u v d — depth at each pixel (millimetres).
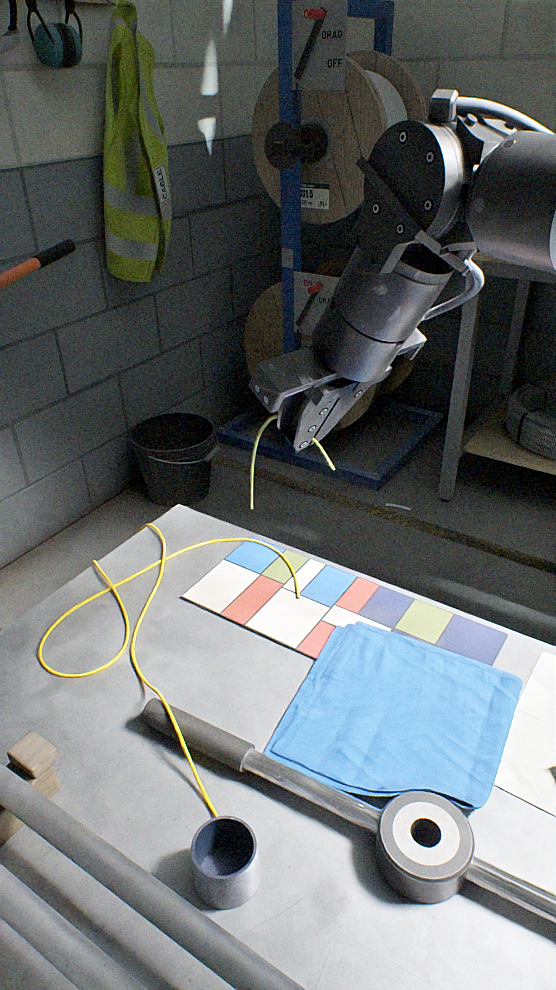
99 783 508
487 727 536
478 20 2245
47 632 642
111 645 630
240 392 2989
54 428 2158
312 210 2279
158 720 531
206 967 403
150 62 1916
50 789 494
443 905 430
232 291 2732
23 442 2071
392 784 490
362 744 527
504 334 2695
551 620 1896
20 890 395
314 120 2128
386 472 2511
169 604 677
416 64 2411
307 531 2283
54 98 1825
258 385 426
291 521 2335
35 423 2089
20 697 580
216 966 363
